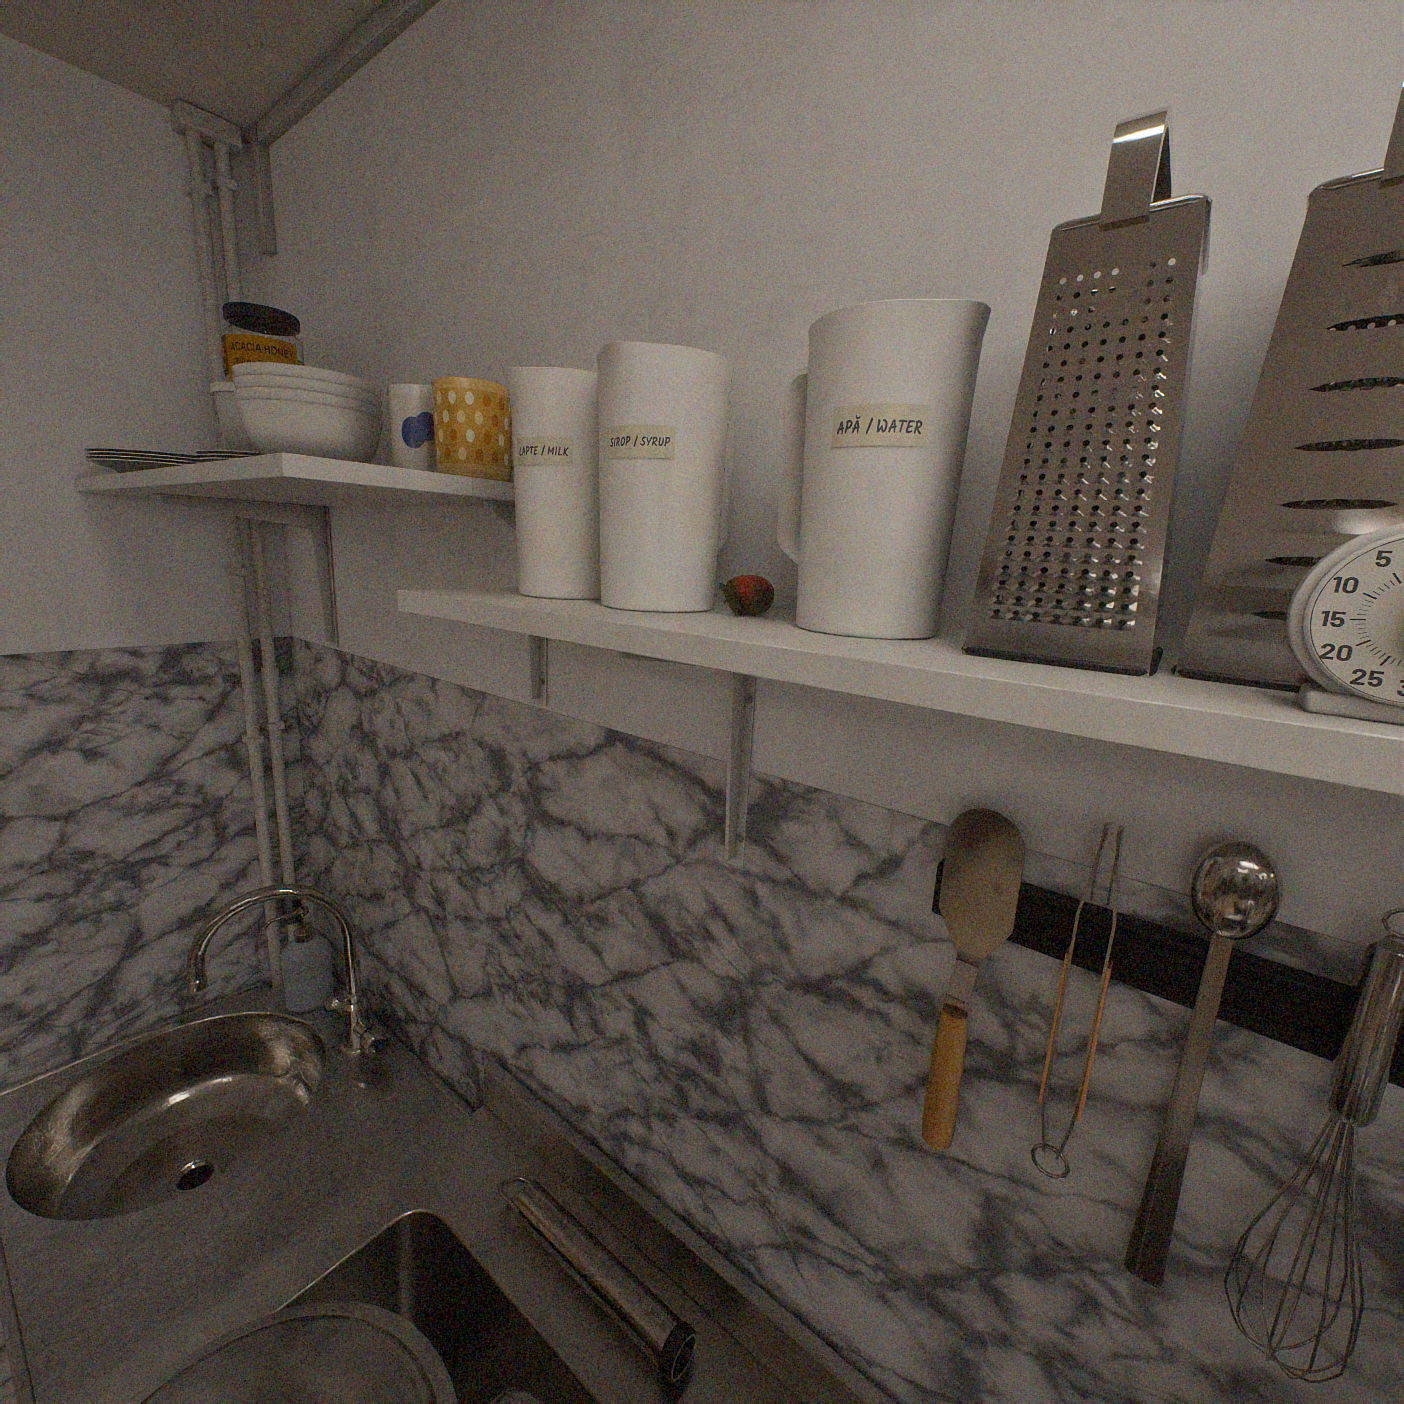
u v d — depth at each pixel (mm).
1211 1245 423
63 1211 964
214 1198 861
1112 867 430
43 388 925
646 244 596
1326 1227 385
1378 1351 378
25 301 899
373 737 1068
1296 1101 385
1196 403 372
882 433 351
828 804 555
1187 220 267
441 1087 1048
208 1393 515
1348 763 207
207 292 1025
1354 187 248
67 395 945
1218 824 392
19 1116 965
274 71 889
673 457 446
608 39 591
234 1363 537
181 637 1097
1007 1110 494
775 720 579
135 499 1022
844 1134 591
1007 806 466
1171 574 390
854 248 480
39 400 924
